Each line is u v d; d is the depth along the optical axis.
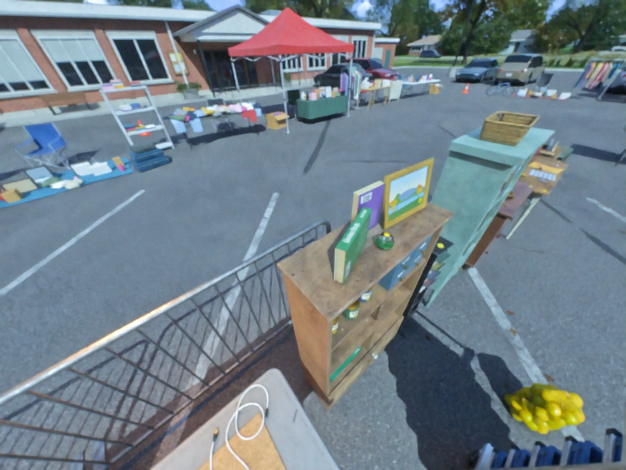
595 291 2.191
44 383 1.681
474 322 1.979
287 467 0.824
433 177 4.249
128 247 2.891
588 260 2.511
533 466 0.852
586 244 2.714
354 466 1.306
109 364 1.780
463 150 1.256
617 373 1.634
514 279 2.334
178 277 2.475
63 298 2.290
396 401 1.547
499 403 1.520
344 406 1.533
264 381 1.046
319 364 1.017
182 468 0.827
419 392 1.584
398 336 1.901
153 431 1.349
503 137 1.201
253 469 0.819
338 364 1.078
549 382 1.605
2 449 1.391
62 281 2.469
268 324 2.017
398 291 1.397
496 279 2.340
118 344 1.905
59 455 1.367
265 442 0.877
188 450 0.866
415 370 1.694
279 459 0.838
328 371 0.962
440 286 1.847
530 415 1.340
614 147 5.282
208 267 2.581
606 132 6.215
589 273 2.367
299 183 4.193
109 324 2.052
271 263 2.606
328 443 1.387
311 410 1.520
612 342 1.808
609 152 5.040
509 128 1.160
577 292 2.188
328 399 1.262
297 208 3.518
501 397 1.546
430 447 1.360
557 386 1.585
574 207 3.345
